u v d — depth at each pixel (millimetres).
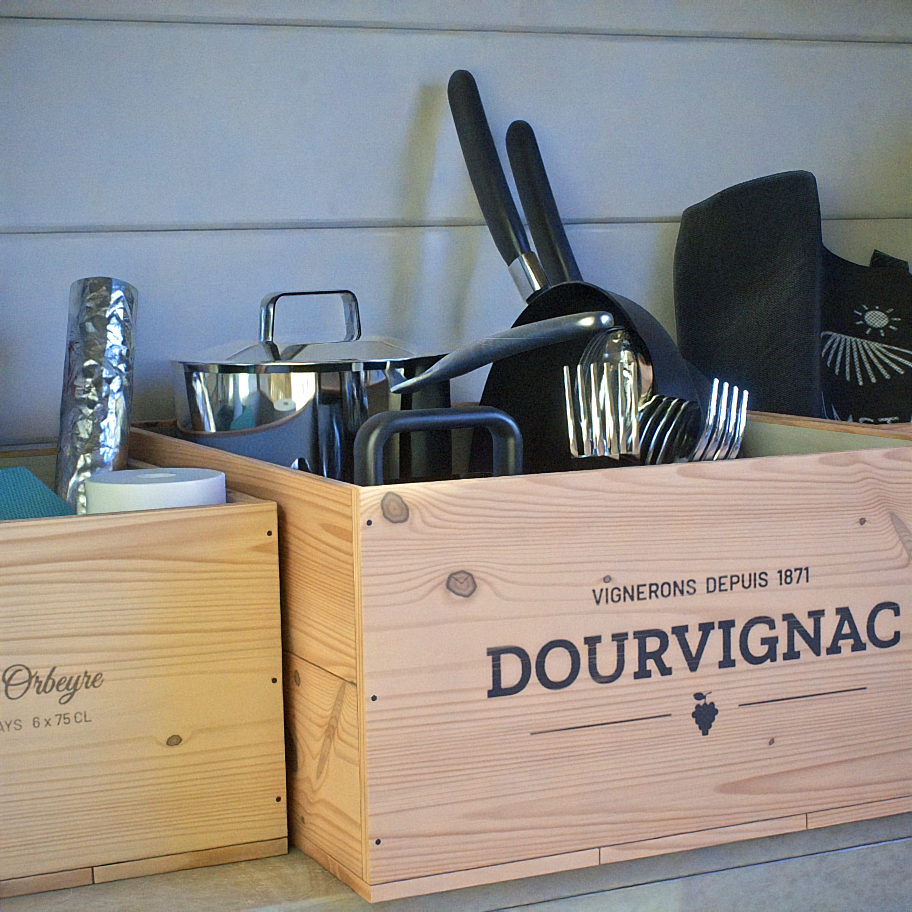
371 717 934
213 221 1370
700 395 1266
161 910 940
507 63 1453
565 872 1008
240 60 1368
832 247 1588
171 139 1352
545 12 1463
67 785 971
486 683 958
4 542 948
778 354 1401
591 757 986
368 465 968
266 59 1375
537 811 976
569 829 984
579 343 1377
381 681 934
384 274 1427
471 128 1392
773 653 1026
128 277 1348
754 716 1025
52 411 1334
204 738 999
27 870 966
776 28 1549
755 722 1025
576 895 1016
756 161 1551
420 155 1430
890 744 1063
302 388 1190
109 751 979
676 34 1515
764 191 1470
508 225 1368
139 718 984
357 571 929
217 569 994
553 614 970
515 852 972
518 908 1001
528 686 968
